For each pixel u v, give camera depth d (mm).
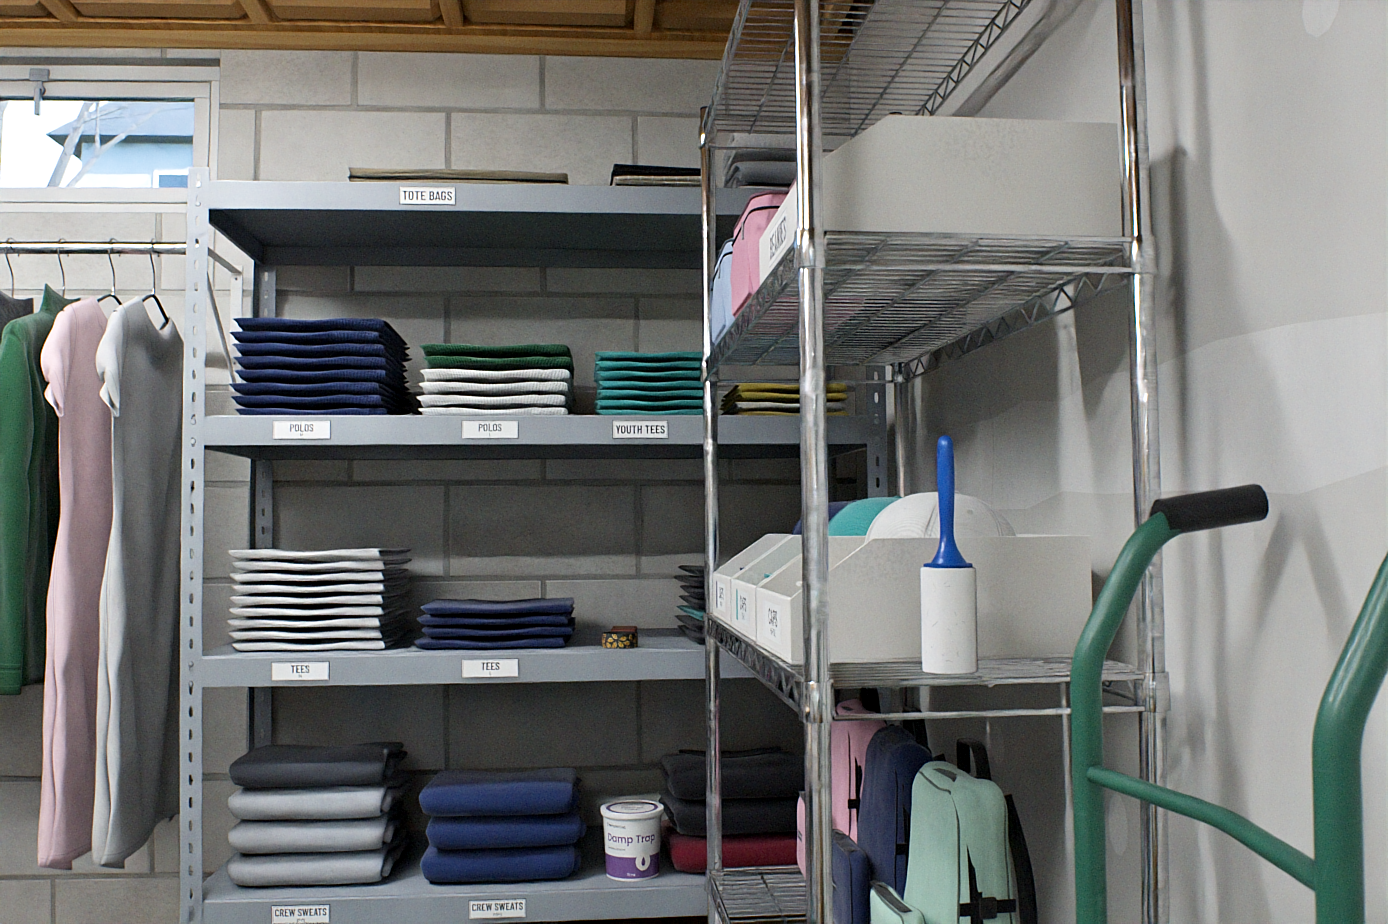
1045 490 1549
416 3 2441
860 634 1240
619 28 2575
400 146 2554
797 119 1120
